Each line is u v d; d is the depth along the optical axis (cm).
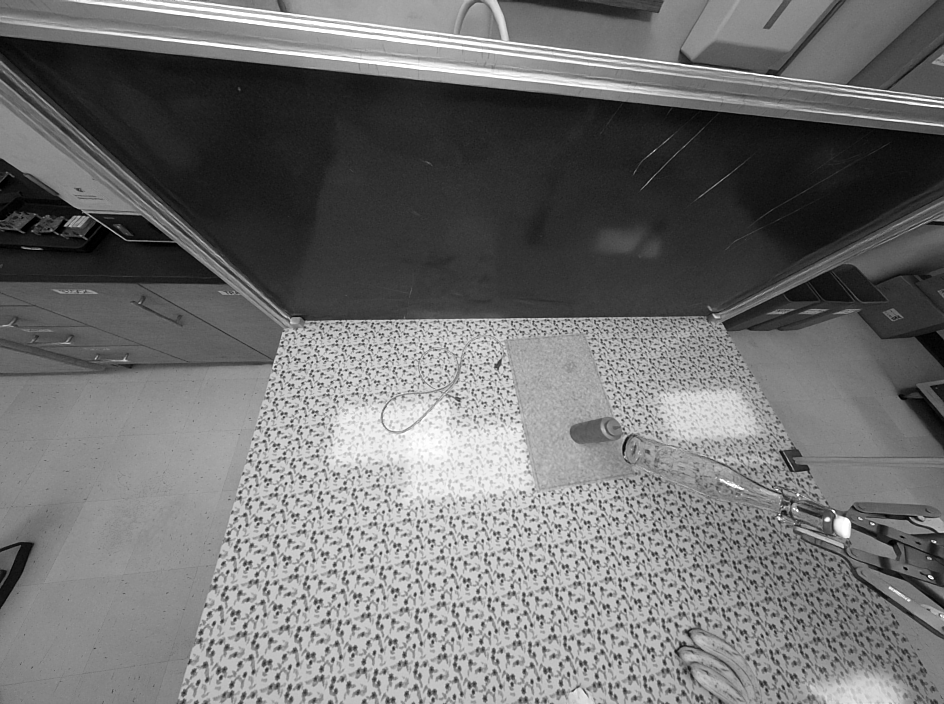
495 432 70.4
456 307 78.6
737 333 203.0
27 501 115.5
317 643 49.4
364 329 80.2
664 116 36.0
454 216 48.6
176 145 35.0
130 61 27.6
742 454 74.8
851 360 202.8
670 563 61.1
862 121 35.9
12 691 92.3
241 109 32.0
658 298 82.5
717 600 58.9
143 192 39.4
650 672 52.4
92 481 121.0
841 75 91.2
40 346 111.1
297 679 47.1
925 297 197.3
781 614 58.9
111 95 30.0
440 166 40.0
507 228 52.1
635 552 61.4
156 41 24.7
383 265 59.4
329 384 71.5
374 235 51.3
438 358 78.4
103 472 122.9
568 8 73.3
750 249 63.6
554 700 49.3
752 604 59.2
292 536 56.1
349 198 43.8
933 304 194.5
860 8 76.9
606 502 65.5
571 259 62.2
